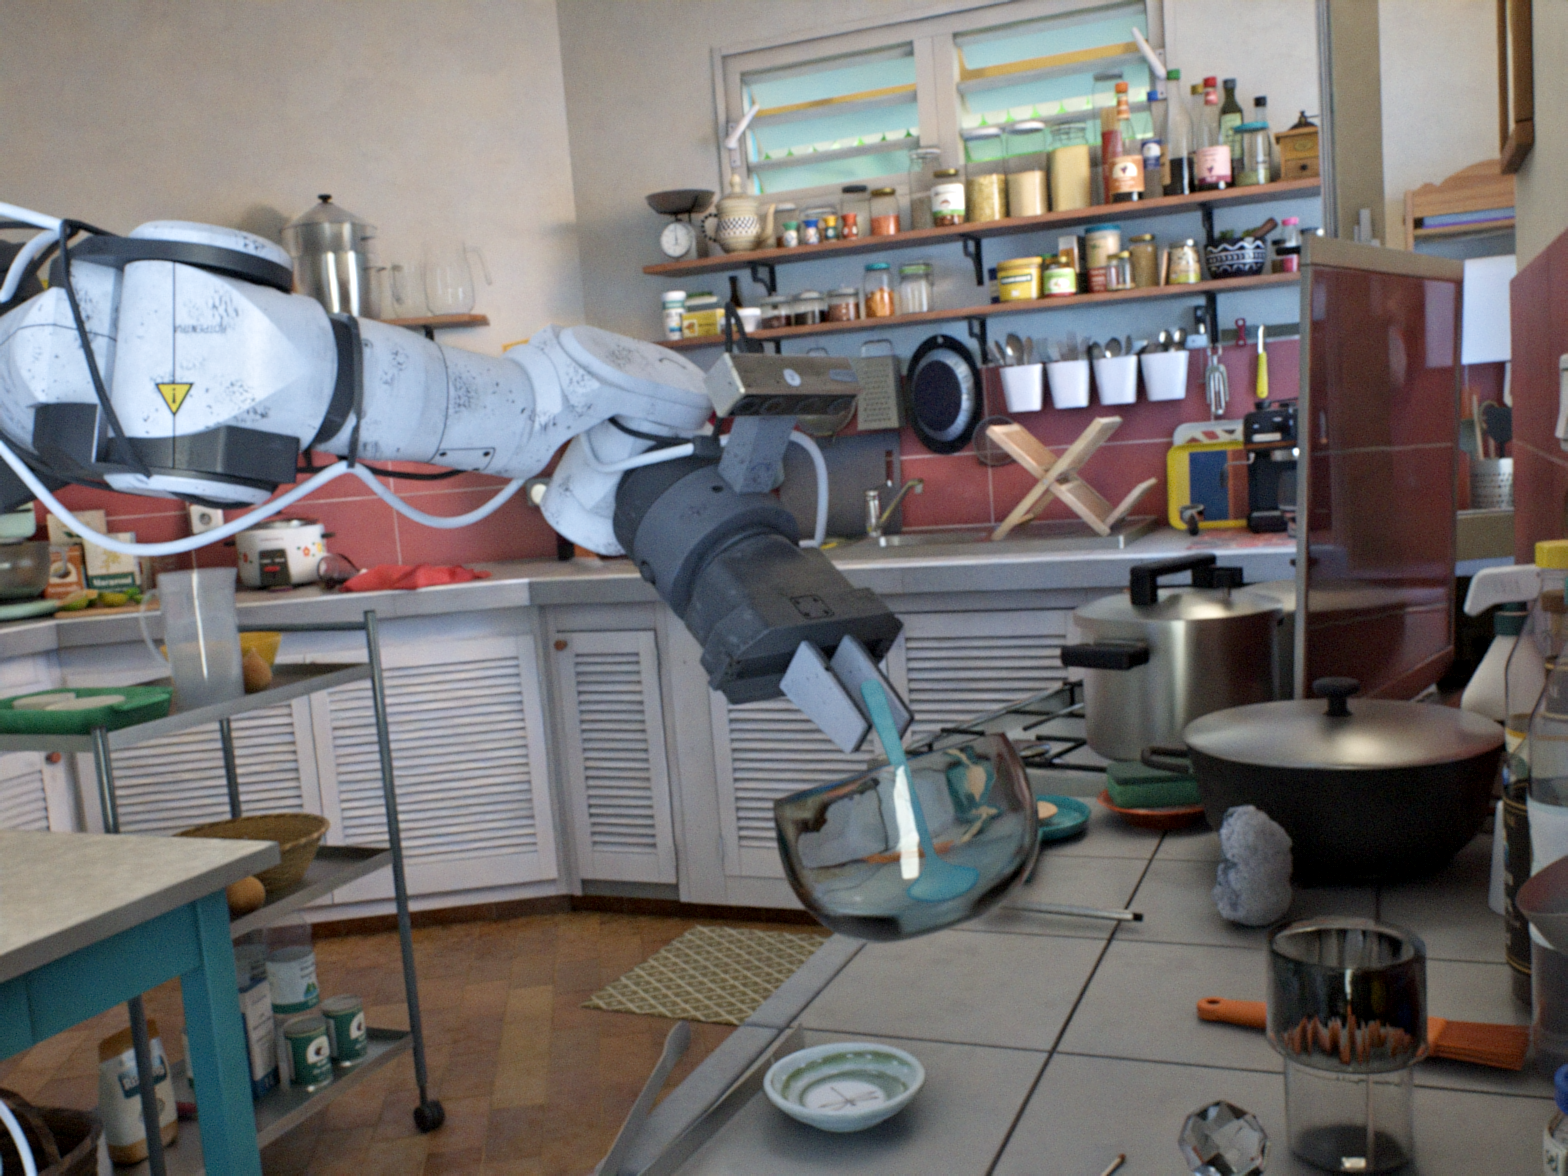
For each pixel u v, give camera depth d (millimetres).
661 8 4237
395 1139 2762
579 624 3896
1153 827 1406
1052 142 3981
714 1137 854
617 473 855
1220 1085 870
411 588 3802
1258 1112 833
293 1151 2742
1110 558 3262
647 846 3910
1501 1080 849
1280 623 1779
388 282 4387
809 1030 997
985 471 4049
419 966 3697
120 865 1883
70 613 3753
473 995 3468
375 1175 2625
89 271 719
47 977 1676
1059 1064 915
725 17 4167
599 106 4355
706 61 4207
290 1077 2617
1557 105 1557
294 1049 2599
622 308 4419
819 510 893
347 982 3623
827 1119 824
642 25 4267
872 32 4023
